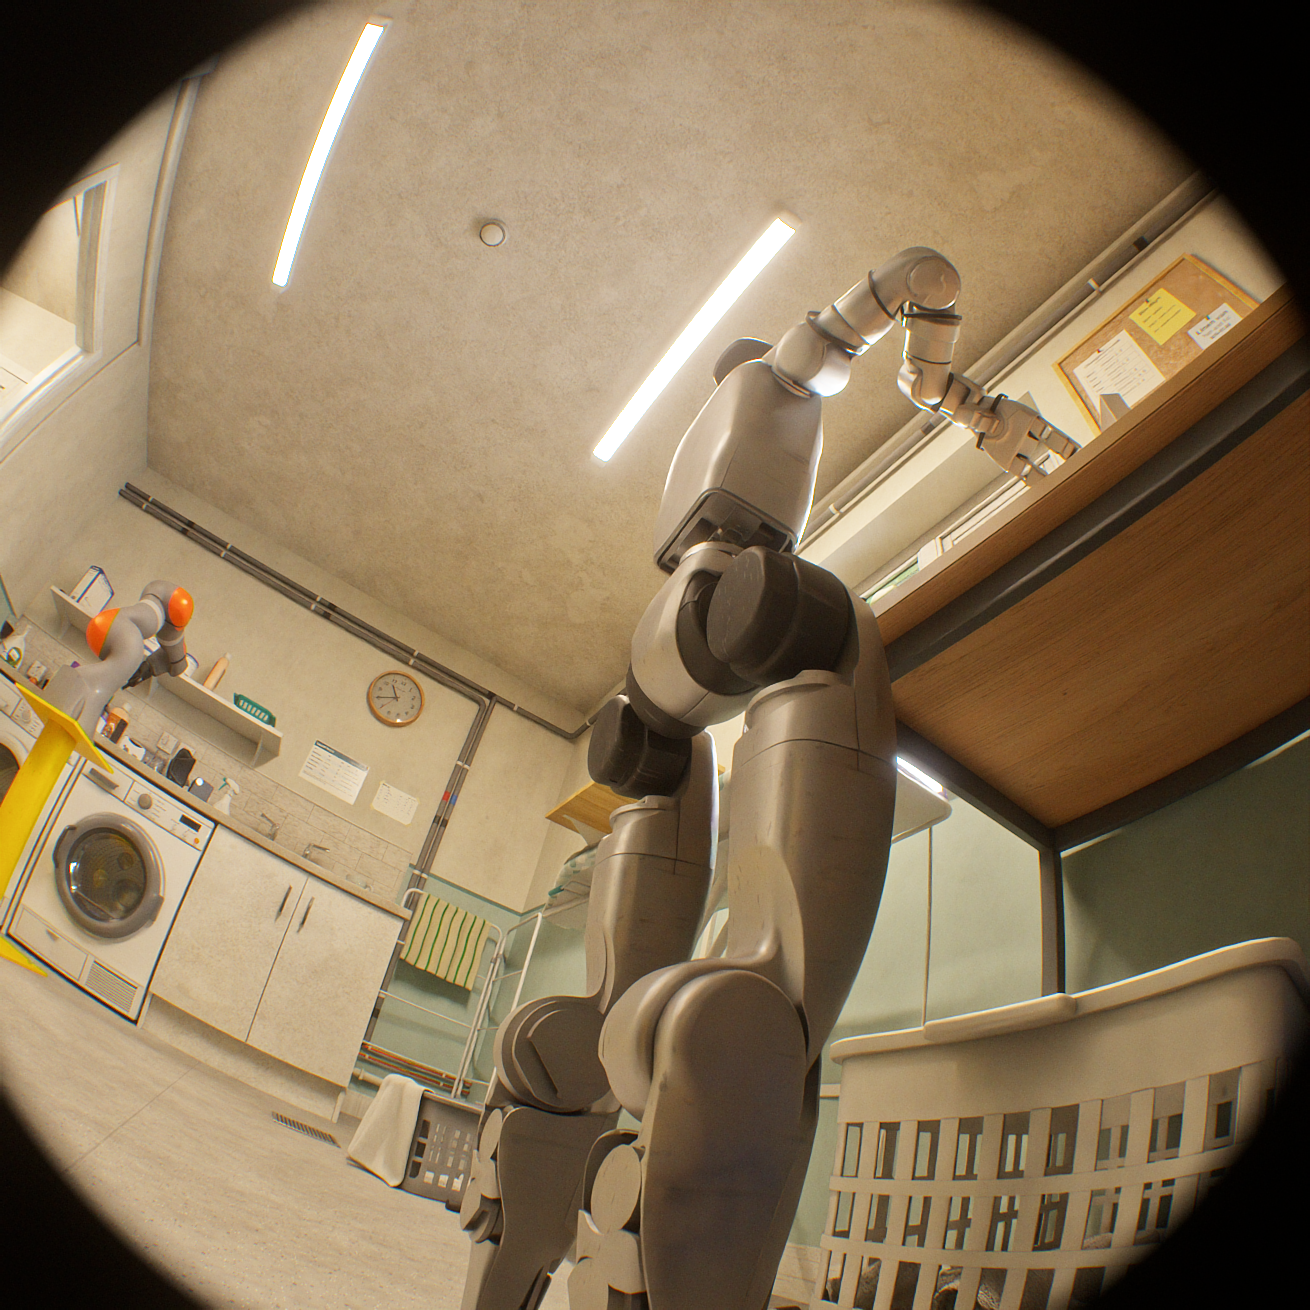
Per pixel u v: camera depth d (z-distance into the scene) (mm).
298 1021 1967
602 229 1837
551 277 2006
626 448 2524
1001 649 681
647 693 595
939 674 735
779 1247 236
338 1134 1630
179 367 2475
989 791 866
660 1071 273
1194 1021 241
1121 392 1206
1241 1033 212
